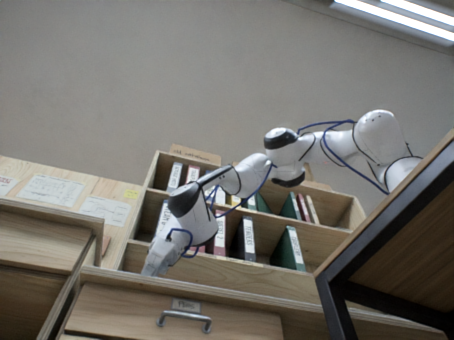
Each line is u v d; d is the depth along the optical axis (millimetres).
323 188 2082
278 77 2455
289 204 1846
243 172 1020
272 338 688
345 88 2508
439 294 703
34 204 776
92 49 2329
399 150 844
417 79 2472
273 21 2235
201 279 1350
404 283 681
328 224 2124
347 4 2136
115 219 1684
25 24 2232
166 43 2310
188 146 2787
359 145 877
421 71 2438
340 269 610
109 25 2240
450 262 645
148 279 693
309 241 1707
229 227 1646
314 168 2926
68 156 2835
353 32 2279
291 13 2207
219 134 2724
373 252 581
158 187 1943
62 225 778
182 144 2775
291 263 1445
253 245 1411
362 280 675
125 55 2355
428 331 796
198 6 2178
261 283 1368
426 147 2811
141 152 2817
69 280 689
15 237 715
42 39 2288
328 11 2121
